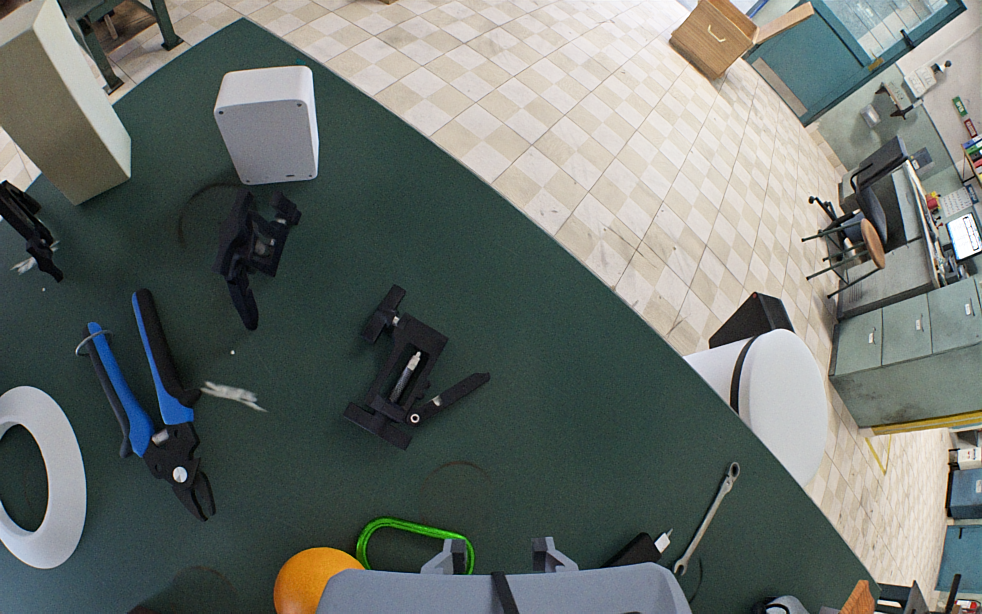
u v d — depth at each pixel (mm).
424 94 1392
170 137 308
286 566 224
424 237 368
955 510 2391
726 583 379
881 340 1536
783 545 422
